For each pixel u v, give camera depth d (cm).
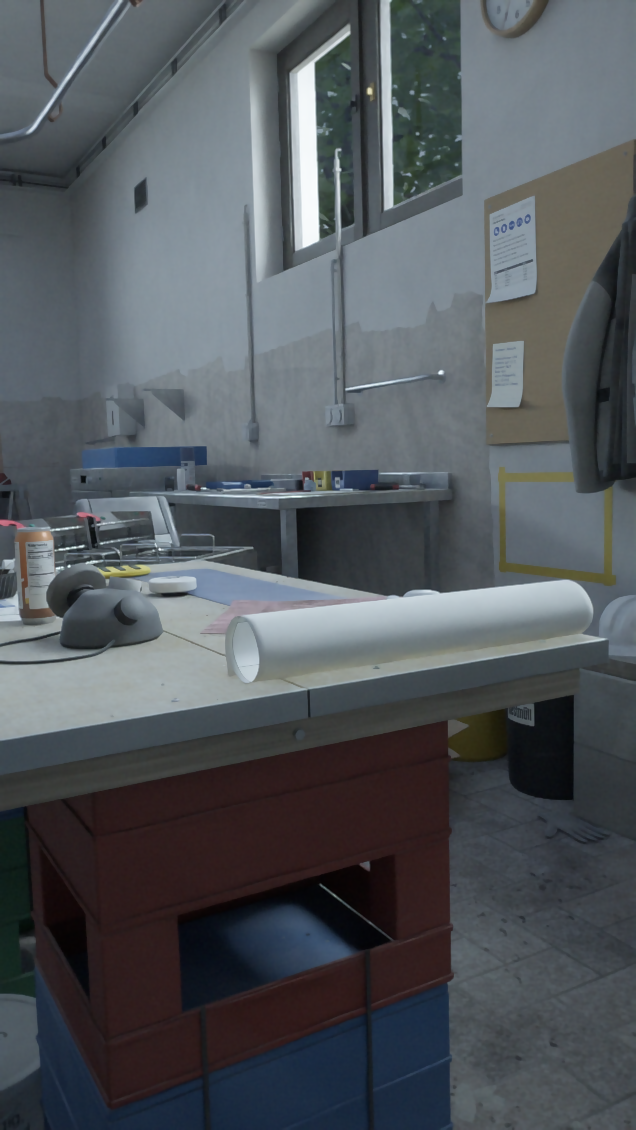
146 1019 85.9
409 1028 101.9
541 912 191.6
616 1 249.7
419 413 341.7
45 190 701.6
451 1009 158.6
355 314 374.8
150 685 89.5
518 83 284.3
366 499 307.2
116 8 328.4
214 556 250.9
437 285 326.9
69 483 733.5
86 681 92.0
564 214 269.6
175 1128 88.3
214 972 107.8
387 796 97.9
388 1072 100.9
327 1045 96.5
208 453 517.4
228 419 490.3
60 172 700.1
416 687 92.5
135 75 532.0
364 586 384.5
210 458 515.4
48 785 77.1
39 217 706.5
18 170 692.7
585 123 262.4
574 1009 157.6
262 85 443.1
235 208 463.7
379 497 309.8
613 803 230.7
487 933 183.7
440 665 94.7
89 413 715.3
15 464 711.5
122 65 518.4
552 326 277.3
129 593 112.5
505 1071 142.1
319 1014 95.7
